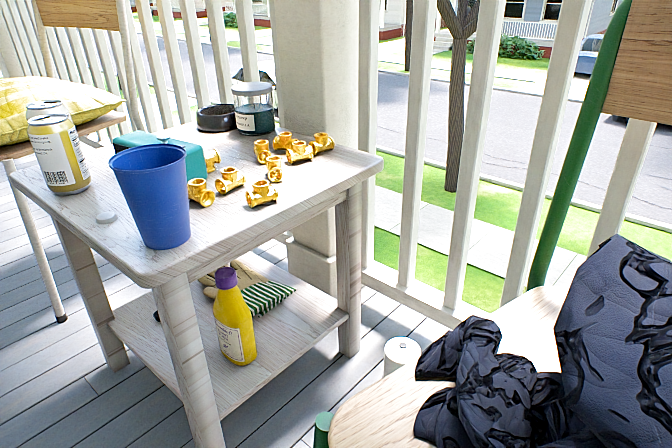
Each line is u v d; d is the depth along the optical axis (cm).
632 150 67.8
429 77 88.0
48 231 165.4
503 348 50.3
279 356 92.0
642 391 29.5
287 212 71.0
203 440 78.9
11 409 99.3
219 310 85.4
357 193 89.7
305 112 103.4
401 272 110.5
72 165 73.4
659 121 48.7
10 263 148.1
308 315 102.5
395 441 40.9
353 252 95.5
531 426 35.0
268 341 95.7
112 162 56.7
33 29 210.0
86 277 94.8
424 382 46.4
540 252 60.3
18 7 211.8
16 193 107.7
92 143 212.7
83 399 101.1
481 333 43.1
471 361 39.9
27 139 109.9
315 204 75.6
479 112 81.4
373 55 93.2
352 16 96.4
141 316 103.4
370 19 89.2
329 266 117.5
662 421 27.8
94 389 103.5
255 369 89.2
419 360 48.6
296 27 95.3
